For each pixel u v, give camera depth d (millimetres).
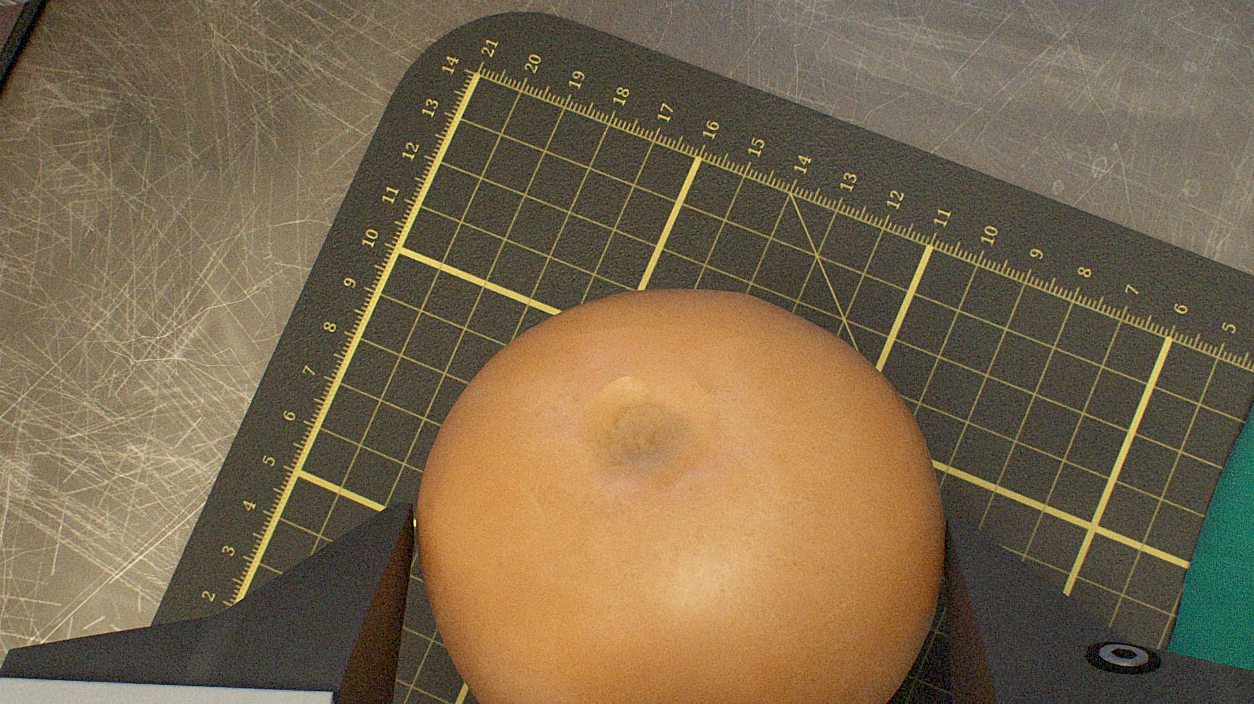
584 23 474
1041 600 267
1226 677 245
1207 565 426
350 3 482
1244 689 242
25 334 478
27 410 475
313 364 465
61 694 235
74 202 483
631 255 460
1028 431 442
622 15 473
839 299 452
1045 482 439
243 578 458
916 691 435
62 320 478
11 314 480
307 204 475
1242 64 453
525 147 467
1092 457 439
